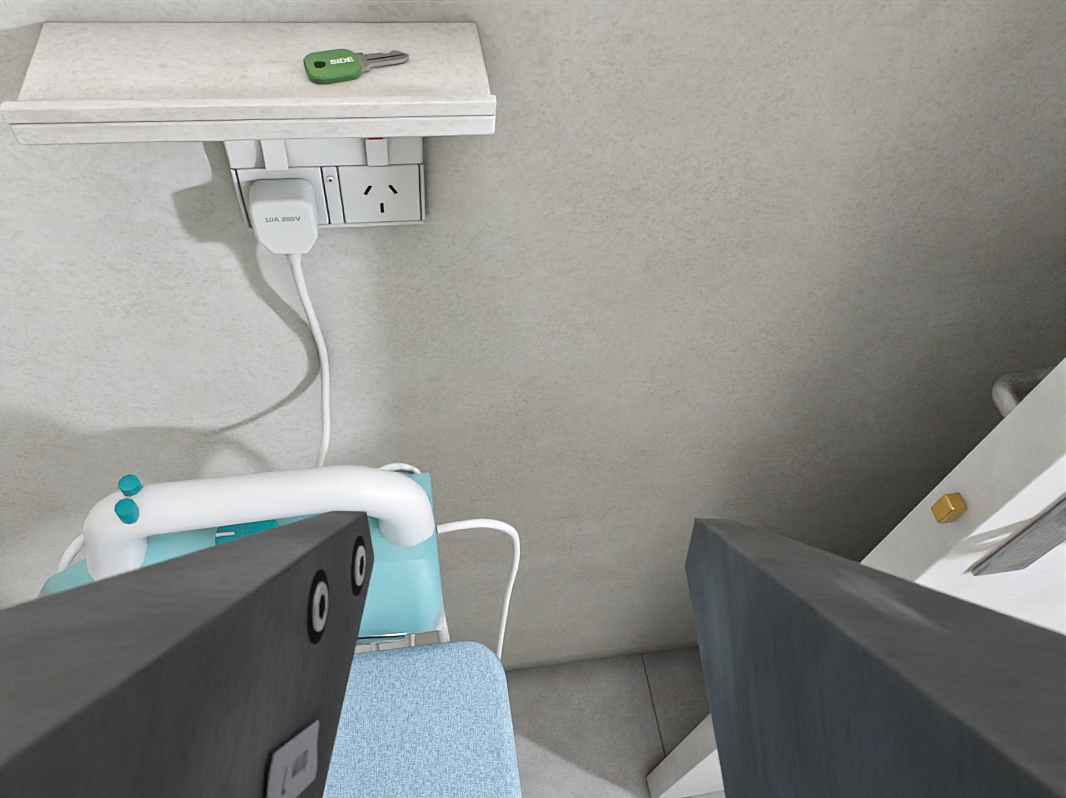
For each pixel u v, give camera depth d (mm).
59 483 740
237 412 694
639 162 538
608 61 473
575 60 469
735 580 94
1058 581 638
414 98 382
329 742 99
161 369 634
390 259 575
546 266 606
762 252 630
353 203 518
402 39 424
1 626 58
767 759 80
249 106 369
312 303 599
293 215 489
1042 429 446
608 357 712
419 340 653
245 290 578
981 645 59
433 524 557
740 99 509
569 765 1347
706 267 635
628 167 540
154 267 548
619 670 1447
